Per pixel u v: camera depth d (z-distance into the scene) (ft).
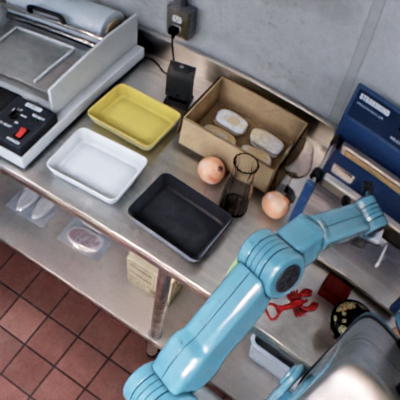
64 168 4.915
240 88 4.713
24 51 5.087
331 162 4.298
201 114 4.906
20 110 4.807
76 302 7.698
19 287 7.832
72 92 4.876
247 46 4.510
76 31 4.817
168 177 4.694
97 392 7.272
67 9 4.783
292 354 4.249
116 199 4.626
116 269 6.950
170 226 4.645
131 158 4.844
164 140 4.974
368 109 3.605
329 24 3.603
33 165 4.968
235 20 4.301
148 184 4.815
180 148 4.933
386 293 4.242
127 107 5.127
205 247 4.555
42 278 7.852
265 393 6.312
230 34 4.510
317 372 1.210
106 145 4.906
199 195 4.594
